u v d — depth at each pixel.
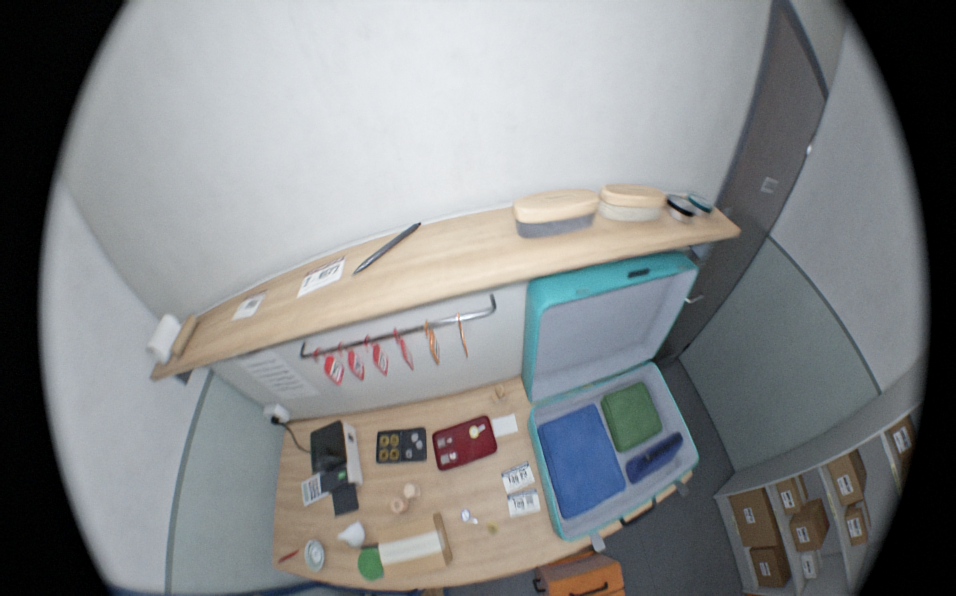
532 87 0.260
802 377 0.508
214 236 0.246
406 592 0.586
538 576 0.833
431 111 0.261
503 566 0.473
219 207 0.222
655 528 0.942
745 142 0.312
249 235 0.280
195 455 0.307
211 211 0.218
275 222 0.289
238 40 0.096
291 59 0.151
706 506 0.901
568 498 0.528
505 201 0.387
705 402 1.331
